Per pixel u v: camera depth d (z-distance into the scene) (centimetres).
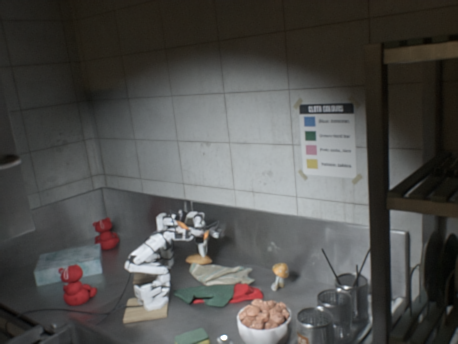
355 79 144.0
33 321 164.3
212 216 197.2
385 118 97.2
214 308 159.2
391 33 133.6
